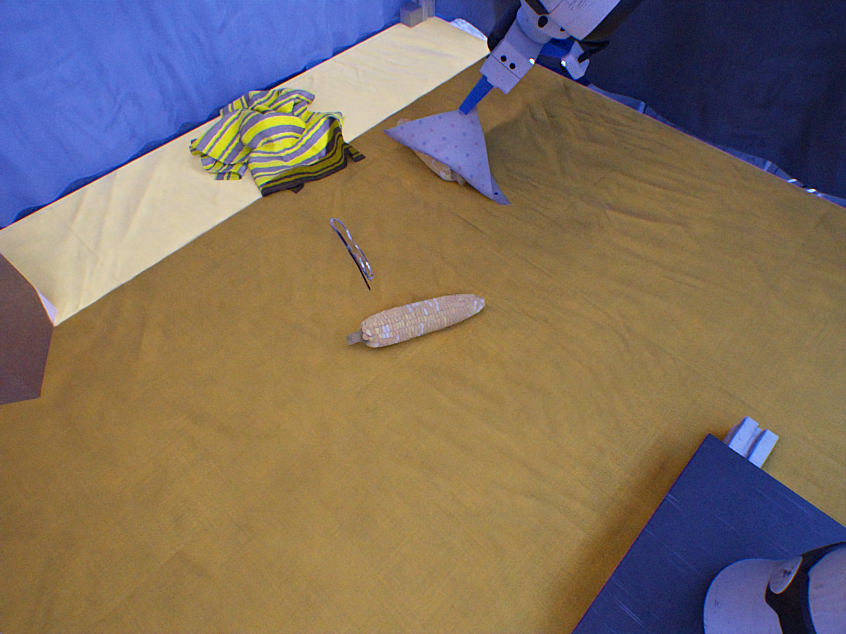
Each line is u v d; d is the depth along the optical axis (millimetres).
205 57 981
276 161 948
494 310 775
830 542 550
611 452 653
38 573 577
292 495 624
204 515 611
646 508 615
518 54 678
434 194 915
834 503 618
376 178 939
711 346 740
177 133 1231
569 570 578
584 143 993
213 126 948
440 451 654
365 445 659
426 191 919
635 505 617
